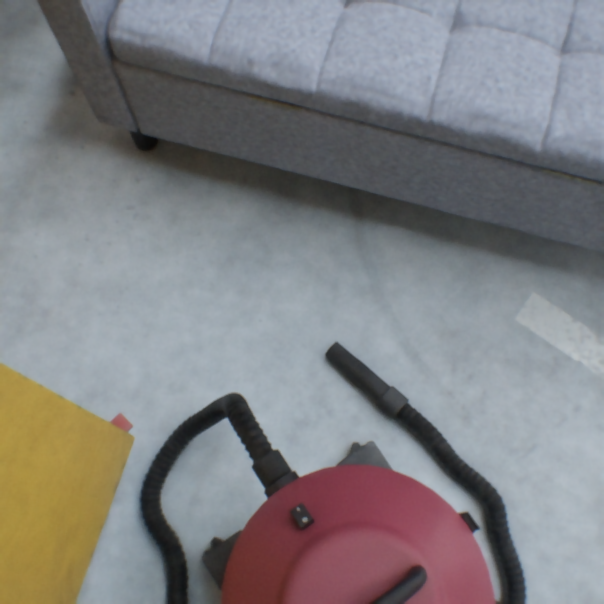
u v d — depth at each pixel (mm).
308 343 1358
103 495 977
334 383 1335
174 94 1161
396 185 1232
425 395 1328
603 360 1346
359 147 1149
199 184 1459
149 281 1396
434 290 1389
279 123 1150
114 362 1348
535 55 1030
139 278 1398
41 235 1426
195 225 1431
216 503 1271
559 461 1291
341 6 1091
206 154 1479
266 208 1442
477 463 1290
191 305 1381
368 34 1037
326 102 1053
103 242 1421
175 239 1422
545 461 1291
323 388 1332
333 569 782
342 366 1312
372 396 1300
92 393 1330
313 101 1059
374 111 1037
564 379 1336
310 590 776
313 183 1459
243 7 1055
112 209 1442
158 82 1141
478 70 1018
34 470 721
